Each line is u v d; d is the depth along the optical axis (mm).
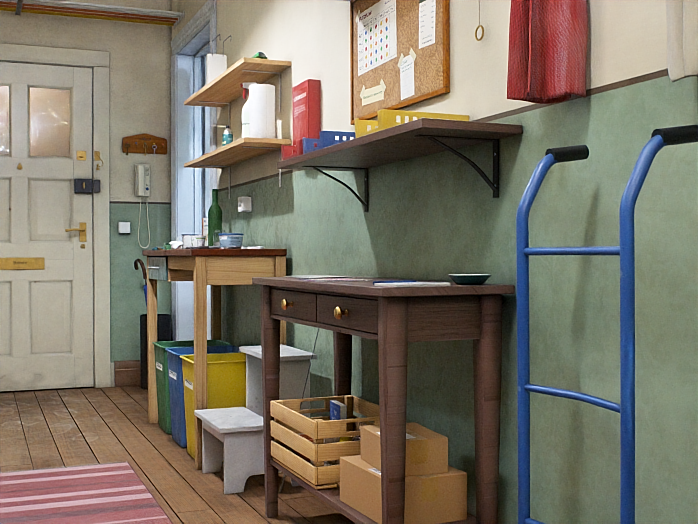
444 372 2478
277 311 2785
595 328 1870
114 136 5755
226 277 3570
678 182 1643
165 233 5895
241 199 4183
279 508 2988
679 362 1644
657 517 1698
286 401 2853
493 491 2134
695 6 1468
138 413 4790
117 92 5759
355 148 2399
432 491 2158
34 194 5569
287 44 3700
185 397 3797
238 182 4400
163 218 5889
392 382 2017
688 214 1620
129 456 3761
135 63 5803
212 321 4629
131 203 5803
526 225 1750
